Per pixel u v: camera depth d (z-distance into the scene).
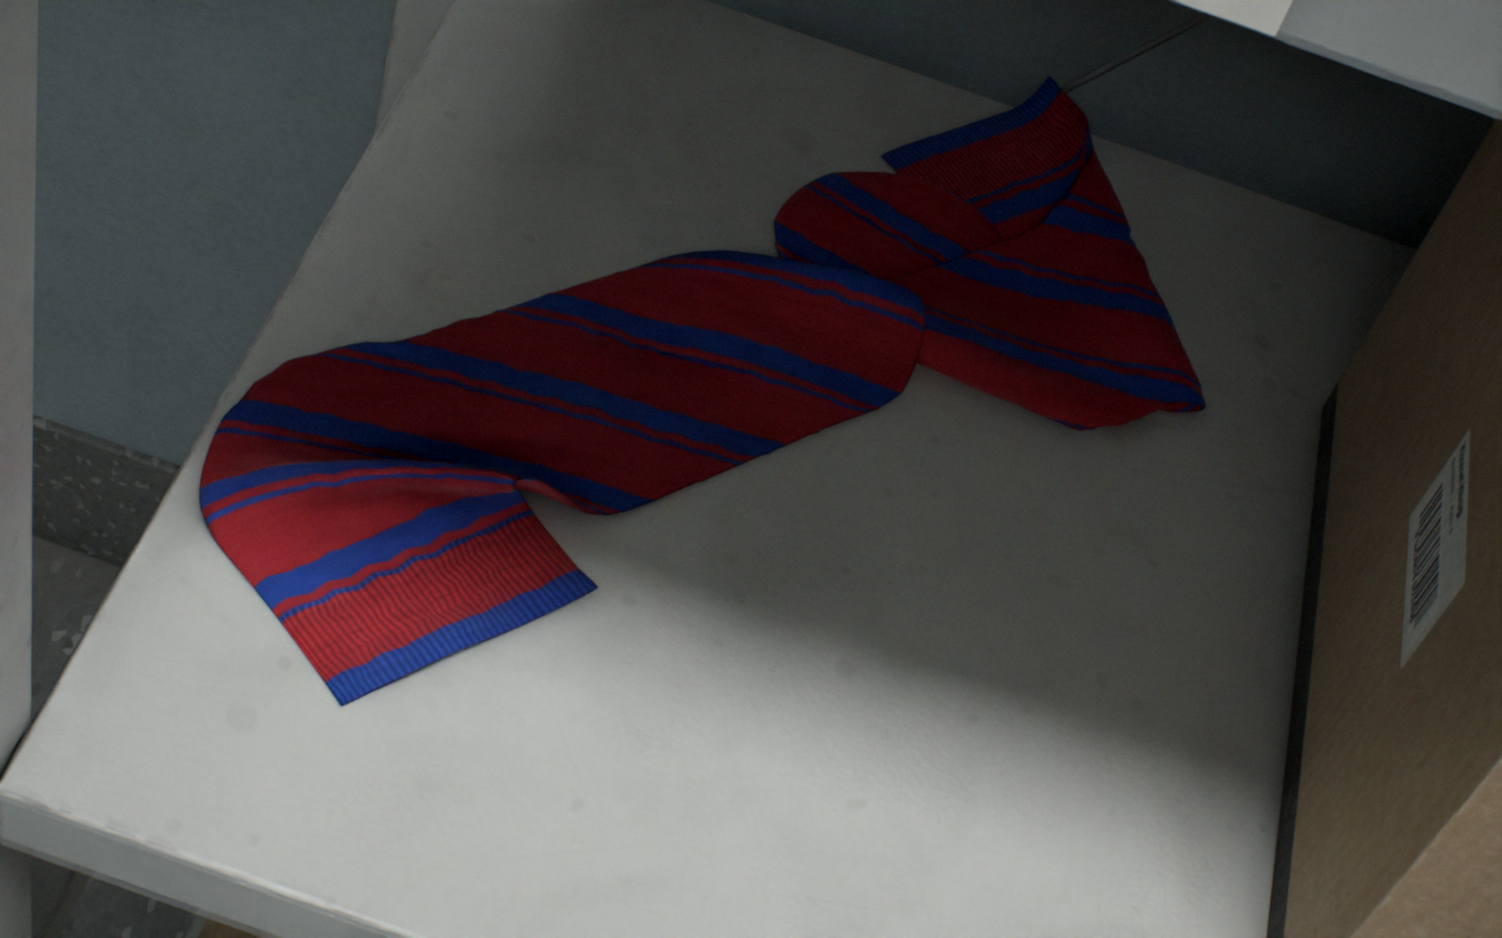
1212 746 0.735
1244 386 0.854
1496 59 0.383
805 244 0.846
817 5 0.948
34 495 1.291
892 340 0.810
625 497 0.745
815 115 0.901
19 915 0.710
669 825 0.669
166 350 1.189
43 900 0.789
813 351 0.805
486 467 0.699
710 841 0.668
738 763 0.689
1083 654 0.749
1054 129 0.921
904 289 0.817
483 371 0.766
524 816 0.659
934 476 0.786
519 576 0.714
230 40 1.035
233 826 0.635
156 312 1.171
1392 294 0.808
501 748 0.673
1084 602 0.764
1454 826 0.571
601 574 0.725
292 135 1.066
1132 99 0.943
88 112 1.086
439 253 0.802
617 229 0.831
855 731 0.707
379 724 0.669
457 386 0.759
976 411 0.812
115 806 0.631
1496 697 0.568
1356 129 0.927
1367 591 0.712
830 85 0.915
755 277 0.813
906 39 0.949
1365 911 0.609
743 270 0.814
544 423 0.758
